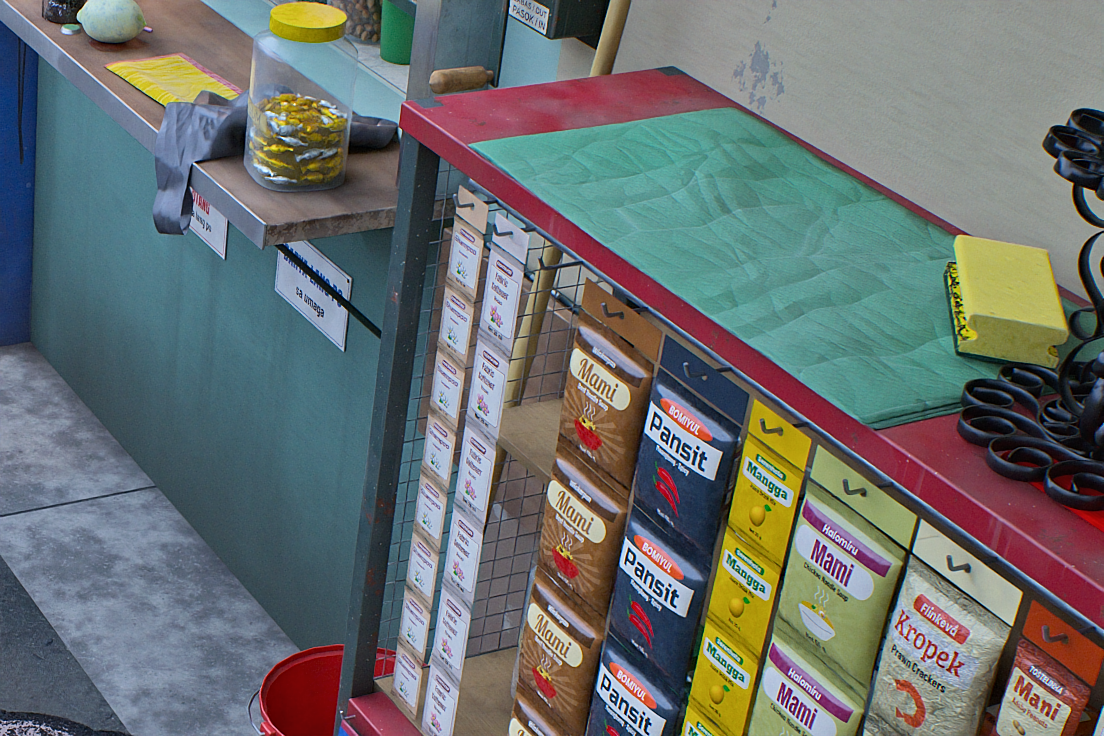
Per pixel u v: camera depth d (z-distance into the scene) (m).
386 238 3.159
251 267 3.565
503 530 3.011
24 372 4.427
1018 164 2.074
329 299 3.338
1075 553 1.653
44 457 4.147
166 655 3.622
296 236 2.855
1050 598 1.768
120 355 4.122
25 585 3.781
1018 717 1.765
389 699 2.757
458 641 2.566
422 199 2.421
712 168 2.213
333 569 3.489
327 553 3.498
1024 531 1.677
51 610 3.720
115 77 3.250
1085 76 1.985
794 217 2.152
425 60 2.819
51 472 4.101
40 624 3.685
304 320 3.431
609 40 2.497
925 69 2.160
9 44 4.191
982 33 2.086
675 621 2.157
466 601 2.539
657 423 2.126
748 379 2.061
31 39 3.432
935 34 2.140
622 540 2.247
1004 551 1.695
